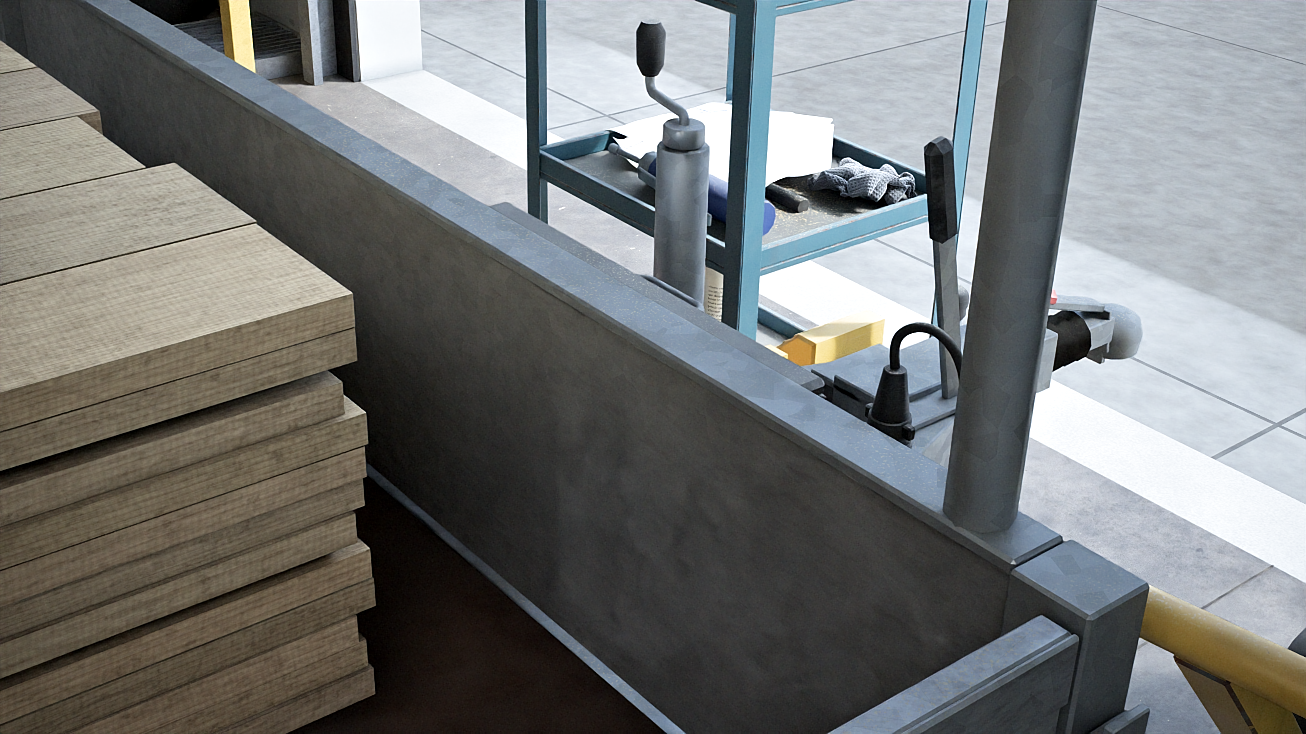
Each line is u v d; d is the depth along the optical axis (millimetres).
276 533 954
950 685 721
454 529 1322
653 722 1139
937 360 1962
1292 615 2371
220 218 1015
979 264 760
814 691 985
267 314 897
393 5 4402
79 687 909
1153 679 2232
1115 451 2777
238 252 970
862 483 865
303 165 1357
